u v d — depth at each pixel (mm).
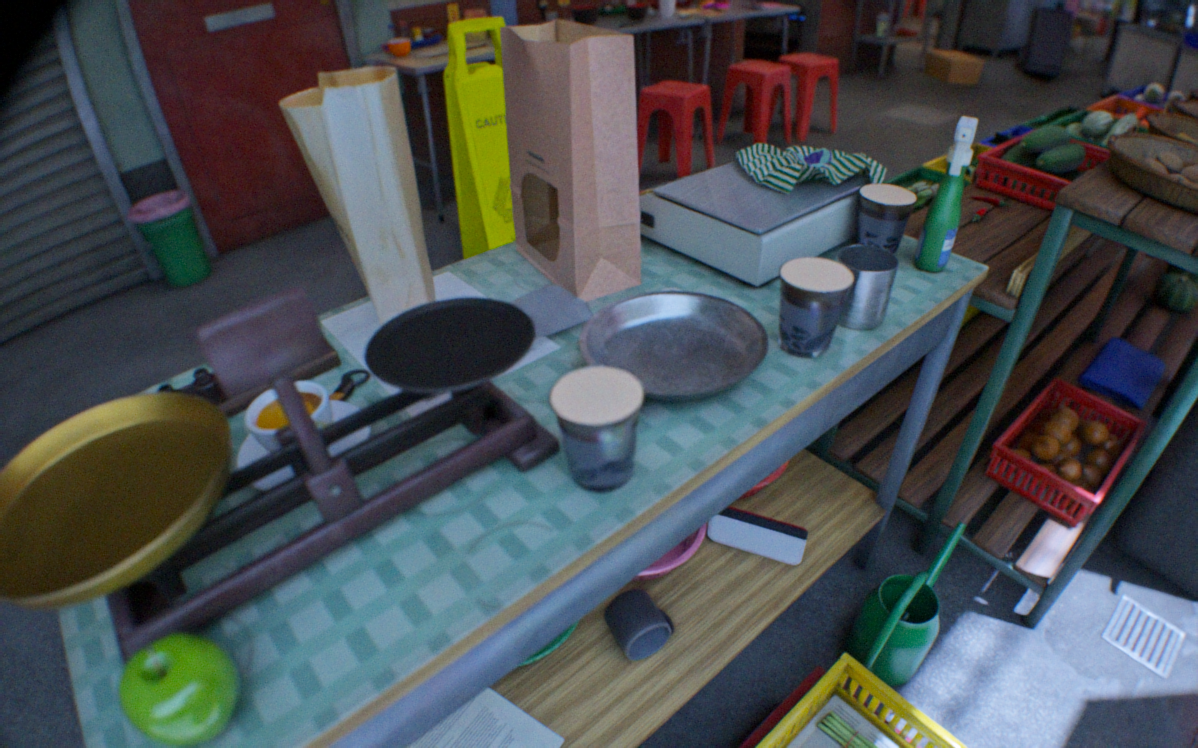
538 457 640
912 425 1179
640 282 930
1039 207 1357
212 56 2447
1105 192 911
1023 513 1410
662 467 643
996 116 4526
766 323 844
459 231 2965
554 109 752
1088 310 2088
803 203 905
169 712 382
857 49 5494
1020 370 1824
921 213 1320
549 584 551
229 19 2413
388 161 655
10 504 418
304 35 2656
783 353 791
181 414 489
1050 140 1400
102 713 444
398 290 749
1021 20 6340
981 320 2034
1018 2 6093
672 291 844
